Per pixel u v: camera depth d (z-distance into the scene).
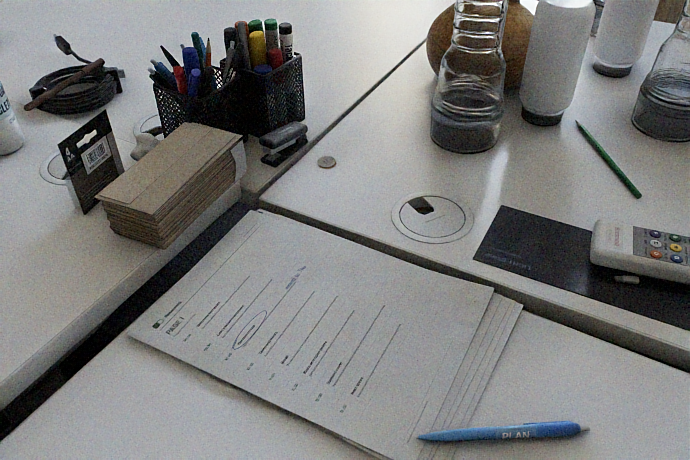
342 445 0.495
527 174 0.764
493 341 0.568
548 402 0.523
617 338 0.586
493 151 0.804
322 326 0.582
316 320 0.588
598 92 0.924
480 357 0.553
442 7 1.185
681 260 0.597
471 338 0.567
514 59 0.858
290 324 0.585
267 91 0.783
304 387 0.531
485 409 0.519
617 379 0.541
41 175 0.739
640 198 0.725
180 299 0.612
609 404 0.521
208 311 0.599
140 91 0.935
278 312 0.597
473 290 0.609
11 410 0.580
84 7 1.202
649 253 0.607
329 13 1.167
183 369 0.553
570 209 0.711
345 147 0.815
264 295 0.614
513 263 0.641
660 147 0.808
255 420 0.513
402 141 0.825
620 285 0.616
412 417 0.507
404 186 0.748
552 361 0.556
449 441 0.492
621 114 0.874
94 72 0.935
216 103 0.739
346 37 1.081
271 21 0.783
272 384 0.534
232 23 1.134
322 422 0.505
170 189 0.626
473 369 0.543
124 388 0.538
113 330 1.368
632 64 0.952
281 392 0.528
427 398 0.520
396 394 0.524
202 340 0.572
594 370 0.548
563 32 0.751
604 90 0.929
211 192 0.689
